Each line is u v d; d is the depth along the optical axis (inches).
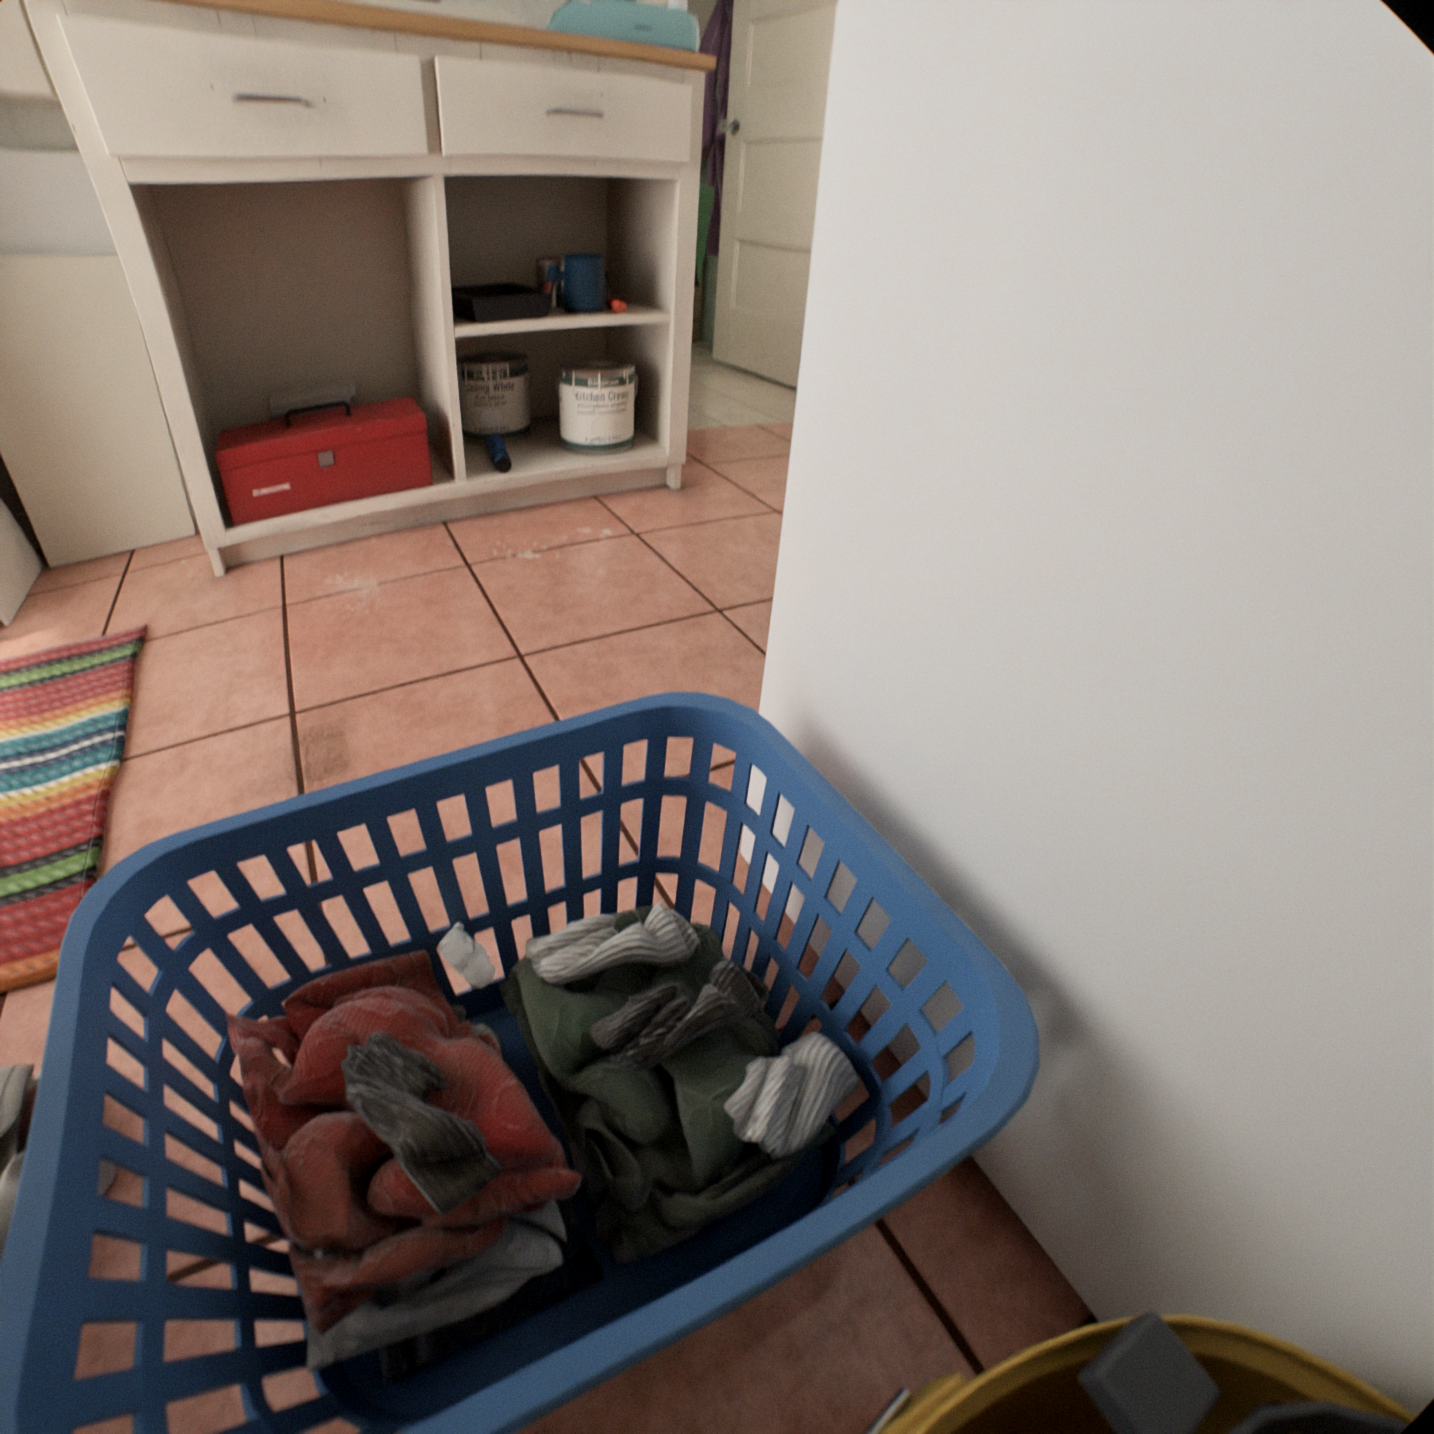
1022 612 14.26
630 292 62.05
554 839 31.73
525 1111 15.35
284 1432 11.82
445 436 56.02
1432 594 7.57
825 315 16.79
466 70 37.07
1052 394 12.03
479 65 37.20
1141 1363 8.65
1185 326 9.42
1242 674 10.26
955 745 17.13
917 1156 11.87
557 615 46.63
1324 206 7.43
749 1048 19.95
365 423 49.14
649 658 43.25
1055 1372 9.89
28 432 45.74
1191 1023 12.40
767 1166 17.61
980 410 13.65
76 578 49.37
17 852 27.71
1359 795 8.90
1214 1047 11.97
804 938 20.94
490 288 57.06
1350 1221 10.05
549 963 18.92
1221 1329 9.51
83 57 29.53
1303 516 8.74
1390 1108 9.21
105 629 43.60
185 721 36.32
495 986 24.17
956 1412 9.00
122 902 15.15
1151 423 10.49
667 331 58.19
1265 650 9.80
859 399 16.72
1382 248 7.09
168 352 39.01
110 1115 19.91
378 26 33.94
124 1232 11.02
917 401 15.10
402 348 60.75
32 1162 10.27
